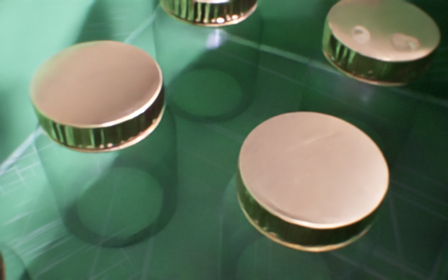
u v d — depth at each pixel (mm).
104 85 241
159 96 241
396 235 307
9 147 332
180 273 285
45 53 333
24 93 328
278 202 198
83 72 246
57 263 286
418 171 341
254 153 215
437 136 364
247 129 362
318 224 192
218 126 363
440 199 326
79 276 282
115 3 390
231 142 353
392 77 271
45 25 324
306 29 397
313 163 212
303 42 407
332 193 202
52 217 307
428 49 269
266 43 423
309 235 196
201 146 350
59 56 254
